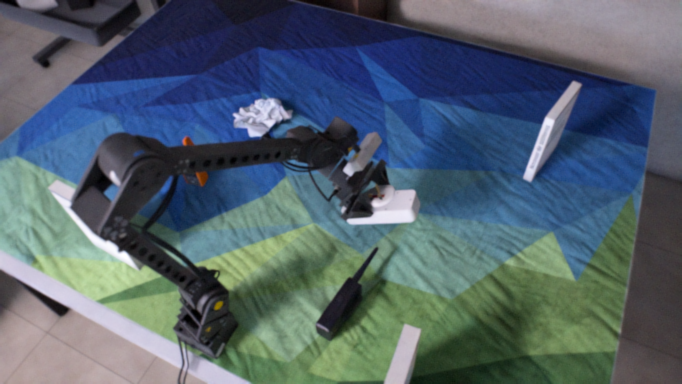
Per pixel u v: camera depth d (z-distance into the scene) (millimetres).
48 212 1336
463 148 1415
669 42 1789
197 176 1334
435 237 1237
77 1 2459
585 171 1345
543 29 1976
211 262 1220
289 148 928
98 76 1688
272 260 1216
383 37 1752
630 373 1700
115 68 1711
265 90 1604
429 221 1267
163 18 1888
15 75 2877
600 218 1250
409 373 907
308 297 1152
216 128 1506
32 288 1738
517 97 1535
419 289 1153
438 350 1063
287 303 1145
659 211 2106
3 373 1789
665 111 1993
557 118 1169
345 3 2297
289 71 1658
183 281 898
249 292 1166
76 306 1164
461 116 1494
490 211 1278
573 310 1104
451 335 1082
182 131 1505
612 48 1904
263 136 1399
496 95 1545
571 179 1331
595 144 1404
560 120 1224
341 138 1045
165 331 1114
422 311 1119
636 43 1848
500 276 1164
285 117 1500
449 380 1023
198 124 1520
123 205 665
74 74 2854
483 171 1360
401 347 847
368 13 2055
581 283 1143
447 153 1406
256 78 1643
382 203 1071
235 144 844
